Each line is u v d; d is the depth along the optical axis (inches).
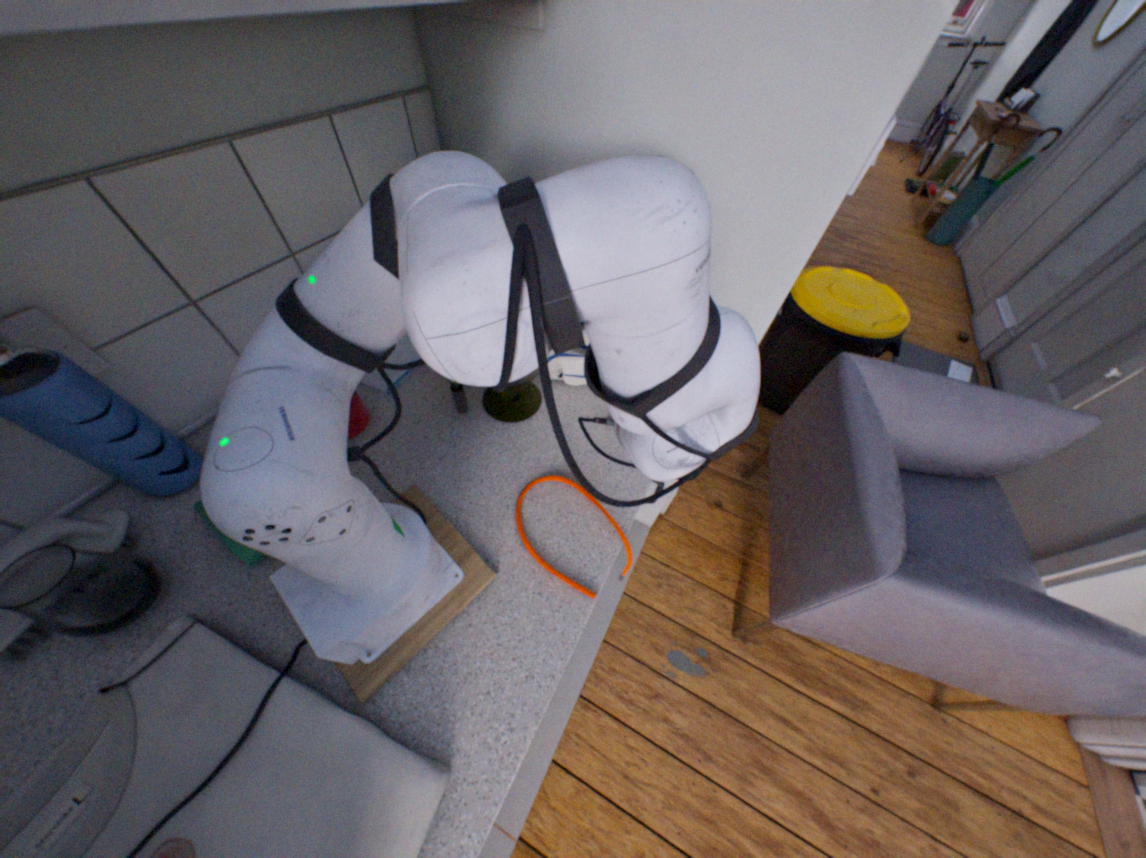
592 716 43.71
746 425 13.55
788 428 49.46
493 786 14.13
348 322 11.10
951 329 97.63
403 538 15.49
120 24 8.62
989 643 28.47
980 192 114.77
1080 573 43.46
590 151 24.97
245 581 17.70
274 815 12.88
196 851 12.30
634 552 55.78
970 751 44.33
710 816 39.38
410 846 12.52
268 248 22.05
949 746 44.48
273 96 19.73
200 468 20.47
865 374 41.93
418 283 6.35
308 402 10.55
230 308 21.60
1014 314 87.92
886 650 35.39
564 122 24.49
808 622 36.17
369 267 10.15
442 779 13.64
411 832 12.64
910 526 39.95
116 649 15.76
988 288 102.07
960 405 40.22
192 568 17.86
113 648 15.77
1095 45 103.18
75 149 15.00
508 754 14.71
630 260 6.50
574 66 22.15
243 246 20.93
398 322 11.75
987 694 36.44
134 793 13.04
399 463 22.10
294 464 9.39
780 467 48.34
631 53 20.55
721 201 23.44
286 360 10.94
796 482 42.77
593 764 41.17
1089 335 68.29
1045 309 79.31
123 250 17.00
